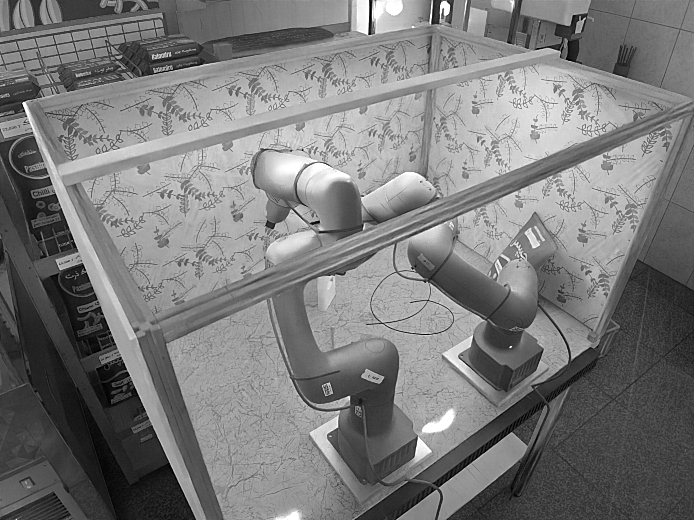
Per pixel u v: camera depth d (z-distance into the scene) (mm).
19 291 1429
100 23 1456
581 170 1114
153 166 1053
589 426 1924
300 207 1353
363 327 1255
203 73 1000
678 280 2626
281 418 1041
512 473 1772
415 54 1316
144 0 1321
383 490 916
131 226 1092
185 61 1163
